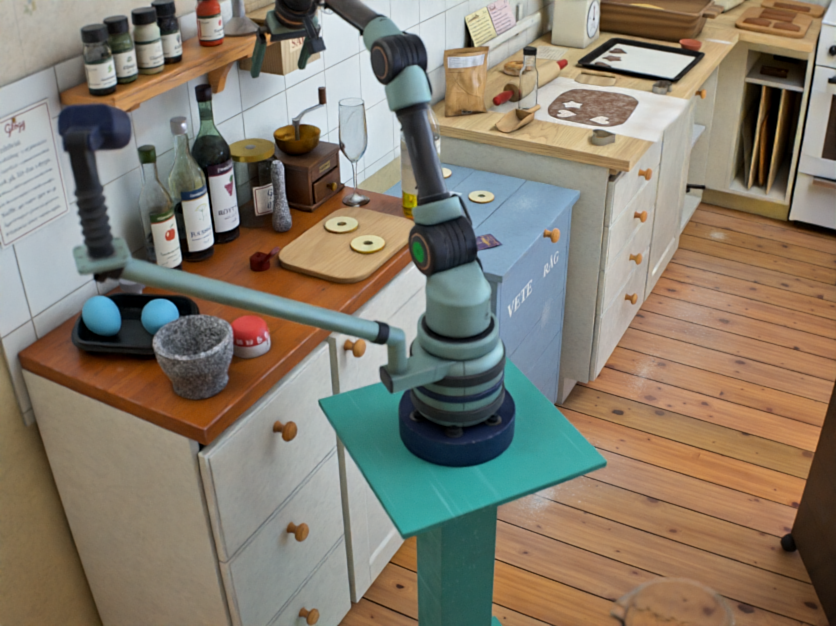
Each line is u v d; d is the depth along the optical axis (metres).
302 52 1.621
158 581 1.625
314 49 1.470
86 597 1.800
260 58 1.568
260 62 1.579
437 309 1.269
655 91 2.706
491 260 2.064
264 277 1.688
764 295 3.282
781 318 3.151
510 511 2.391
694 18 3.077
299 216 1.896
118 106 1.390
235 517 1.482
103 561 1.699
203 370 1.339
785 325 3.113
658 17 3.137
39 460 1.603
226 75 1.750
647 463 2.540
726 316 3.166
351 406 1.474
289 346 1.499
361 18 1.279
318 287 1.655
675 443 2.606
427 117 1.253
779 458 2.537
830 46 3.277
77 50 1.455
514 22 2.911
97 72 1.384
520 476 1.331
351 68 2.199
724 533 2.301
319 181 1.909
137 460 1.455
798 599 2.105
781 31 3.296
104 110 0.960
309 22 1.481
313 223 1.868
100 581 1.750
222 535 1.466
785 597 2.113
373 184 2.452
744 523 2.328
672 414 2.717
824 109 3.405
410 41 1.228
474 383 1.295
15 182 1.400
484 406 1.331
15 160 1.389
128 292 1.642
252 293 1.117
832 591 1.957
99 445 1.493
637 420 2.697
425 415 1.352
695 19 3.081
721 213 3.846
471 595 1.562
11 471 1.547
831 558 1.969
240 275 1.695
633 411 2.733
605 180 2.349
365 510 1.927
